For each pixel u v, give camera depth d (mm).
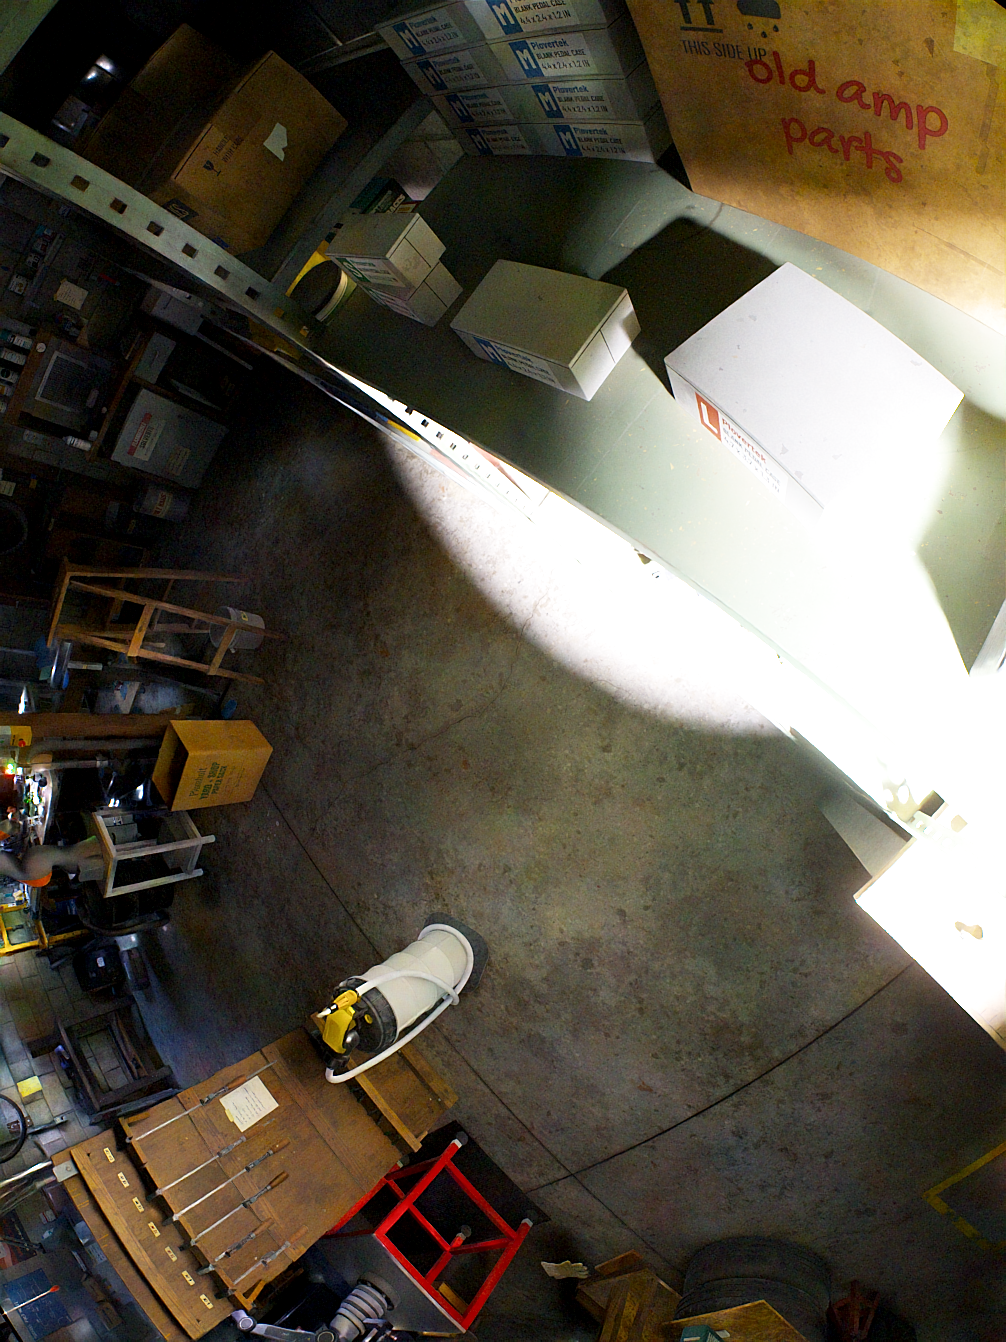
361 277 362
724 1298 1009
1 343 1980
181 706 2931
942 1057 1071
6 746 1974
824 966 1312
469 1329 1710
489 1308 1783
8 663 3364
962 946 549
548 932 1788
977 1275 747
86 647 3907
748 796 1479
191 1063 3198
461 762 2006
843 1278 1029
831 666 237
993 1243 767
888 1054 1165
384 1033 1397
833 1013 1277
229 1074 1489
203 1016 3042
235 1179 1162
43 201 1577
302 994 2465
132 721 2555
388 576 2241
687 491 278
